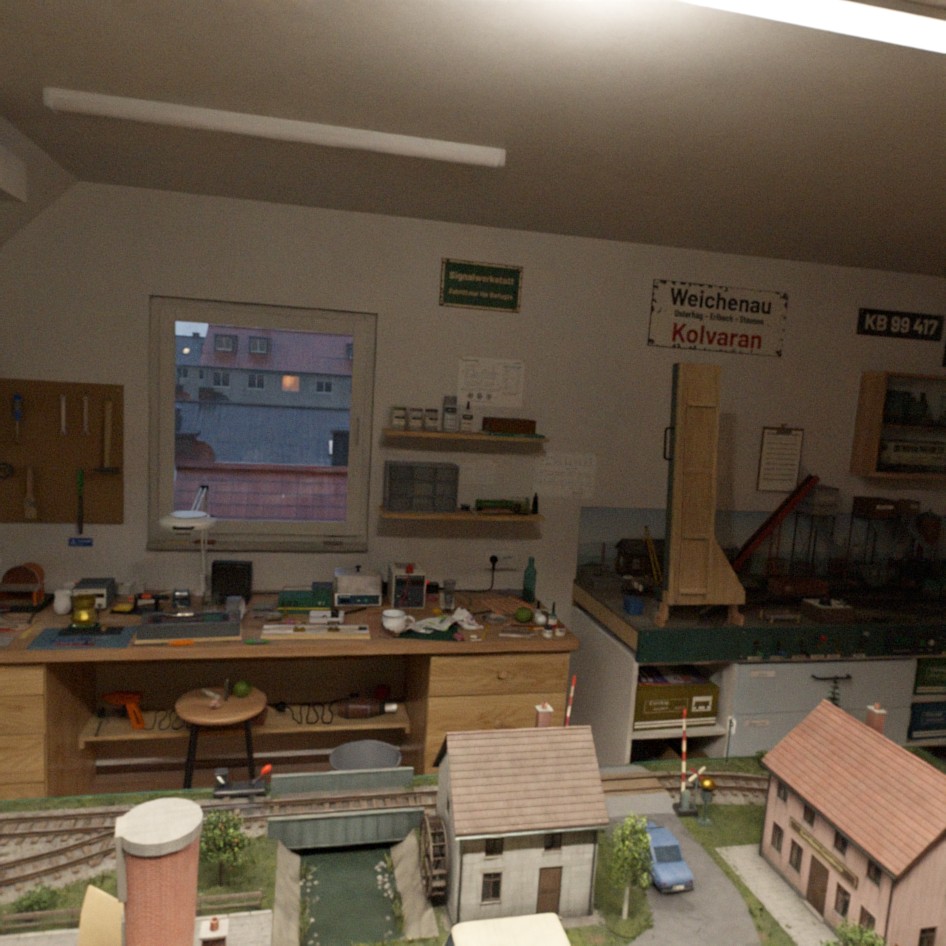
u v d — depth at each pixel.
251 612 2.839
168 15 1.425
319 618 2.771
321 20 1.406
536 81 1.626
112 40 1.551
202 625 2.514
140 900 0.915
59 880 1.251
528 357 3.277
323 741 3.311
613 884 1.333
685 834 1.496
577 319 3.303
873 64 1.446
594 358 3.345
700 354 3.457
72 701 2.730
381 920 1.278
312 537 3.221
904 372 3.714
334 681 3.284
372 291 3.091
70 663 2.691
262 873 1.304
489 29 1.401
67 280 2.836
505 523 3.355
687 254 3.375
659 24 1.342
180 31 1.490
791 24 1.313
